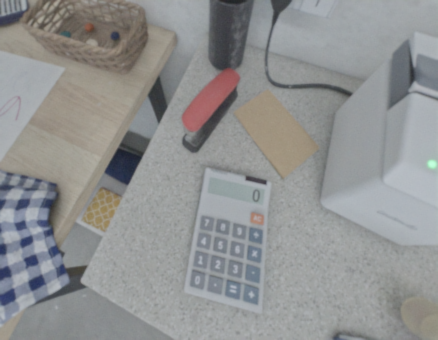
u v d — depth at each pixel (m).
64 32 0.389
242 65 0.348
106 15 0.435
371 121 0.203
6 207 0.229
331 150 0.269
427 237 0.191
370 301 0.212
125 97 0.346
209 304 0.211
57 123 0.325
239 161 0.276
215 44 0.305
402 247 0.233
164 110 0.577
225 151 0.282
